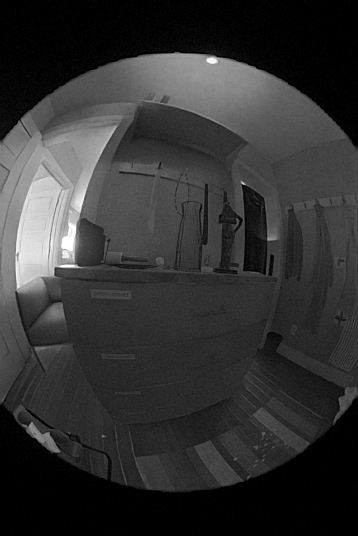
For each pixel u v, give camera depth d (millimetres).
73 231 3108
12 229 323
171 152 567
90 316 232
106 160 435
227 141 500
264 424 215
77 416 211
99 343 242
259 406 386
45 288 738
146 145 507
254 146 780
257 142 697
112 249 543
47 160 432
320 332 530
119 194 517
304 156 440
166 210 610
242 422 300
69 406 249
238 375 473
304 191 660
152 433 276
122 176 504
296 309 868
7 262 316
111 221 525
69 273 205
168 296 291
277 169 895
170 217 621
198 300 320
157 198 586
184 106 436
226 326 370
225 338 377
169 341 305
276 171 922
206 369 372
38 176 758
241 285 371
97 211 492
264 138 588
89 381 230
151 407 316
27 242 928
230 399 530
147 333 283
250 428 230
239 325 394
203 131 453
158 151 540
